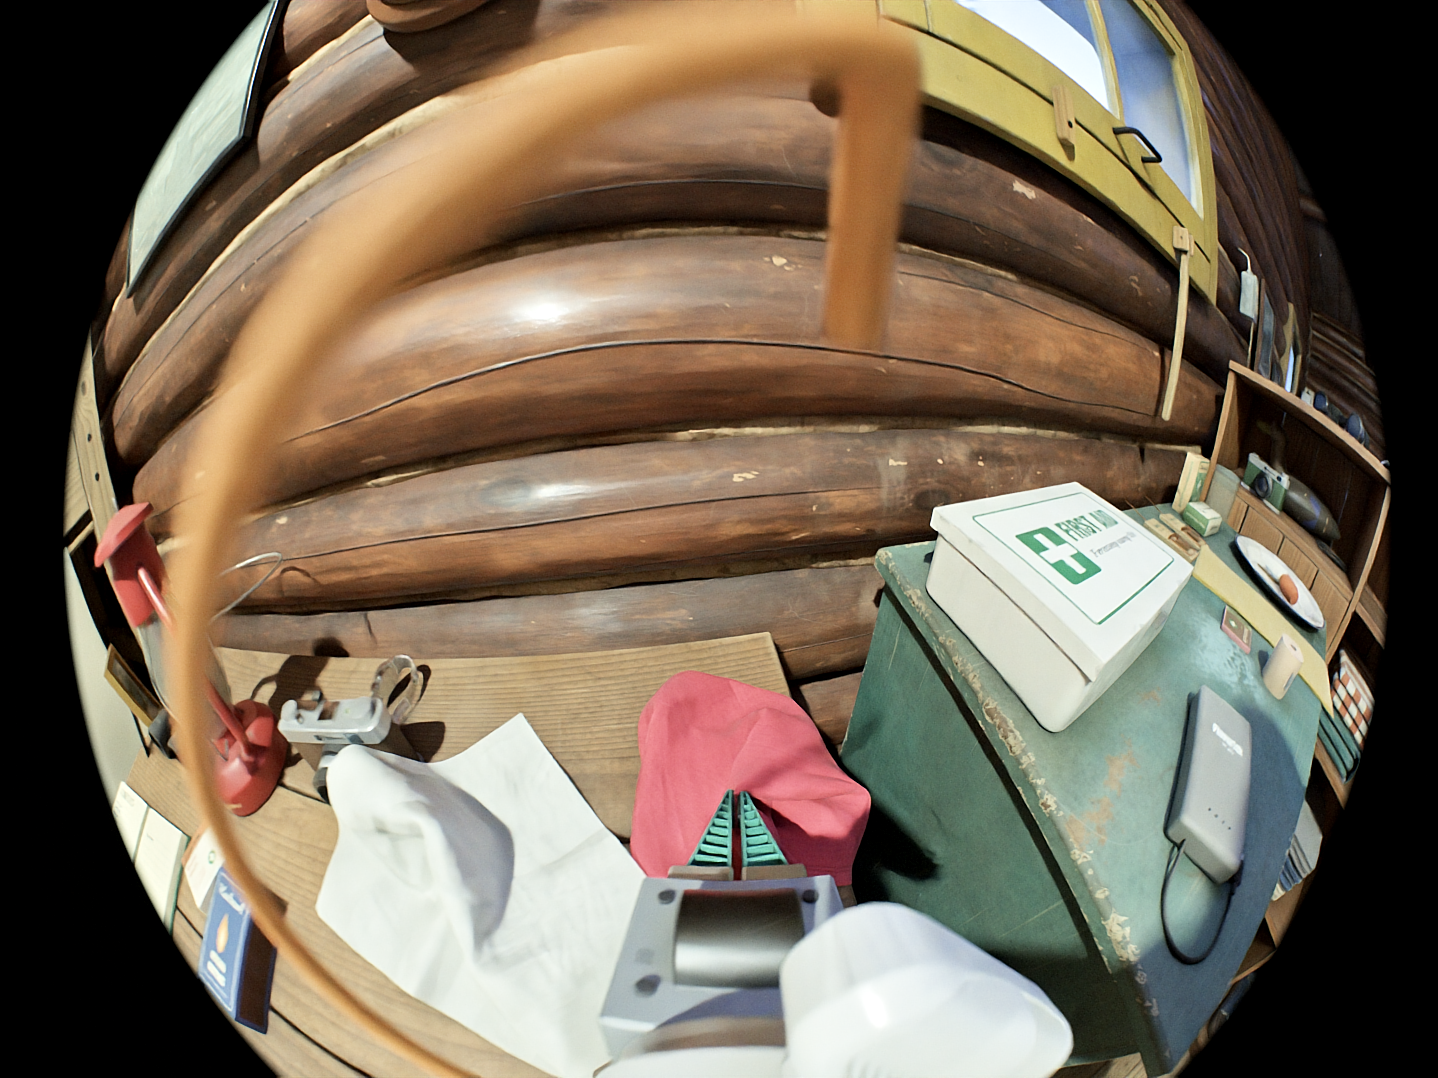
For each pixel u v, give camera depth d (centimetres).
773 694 33.4
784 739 26.8
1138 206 22.0
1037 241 28.4
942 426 40.7
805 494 37.4
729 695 32.8
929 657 29.9
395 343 24.4
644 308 27.3
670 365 29.7
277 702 25.6
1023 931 14.7
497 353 26.4
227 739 14.4
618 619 42.5
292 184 14.9
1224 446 41.3
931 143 23.0
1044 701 18.3
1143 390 37.8
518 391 28.6
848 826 23.1
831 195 26.6
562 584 41.9
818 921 9.7
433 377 26.1
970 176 24.5
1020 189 24.8
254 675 27.2
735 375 31.3
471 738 28.7
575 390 29.7
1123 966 5.9
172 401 14.8
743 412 35.5
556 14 14.6
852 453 38.3
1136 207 22.2
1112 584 18.8
